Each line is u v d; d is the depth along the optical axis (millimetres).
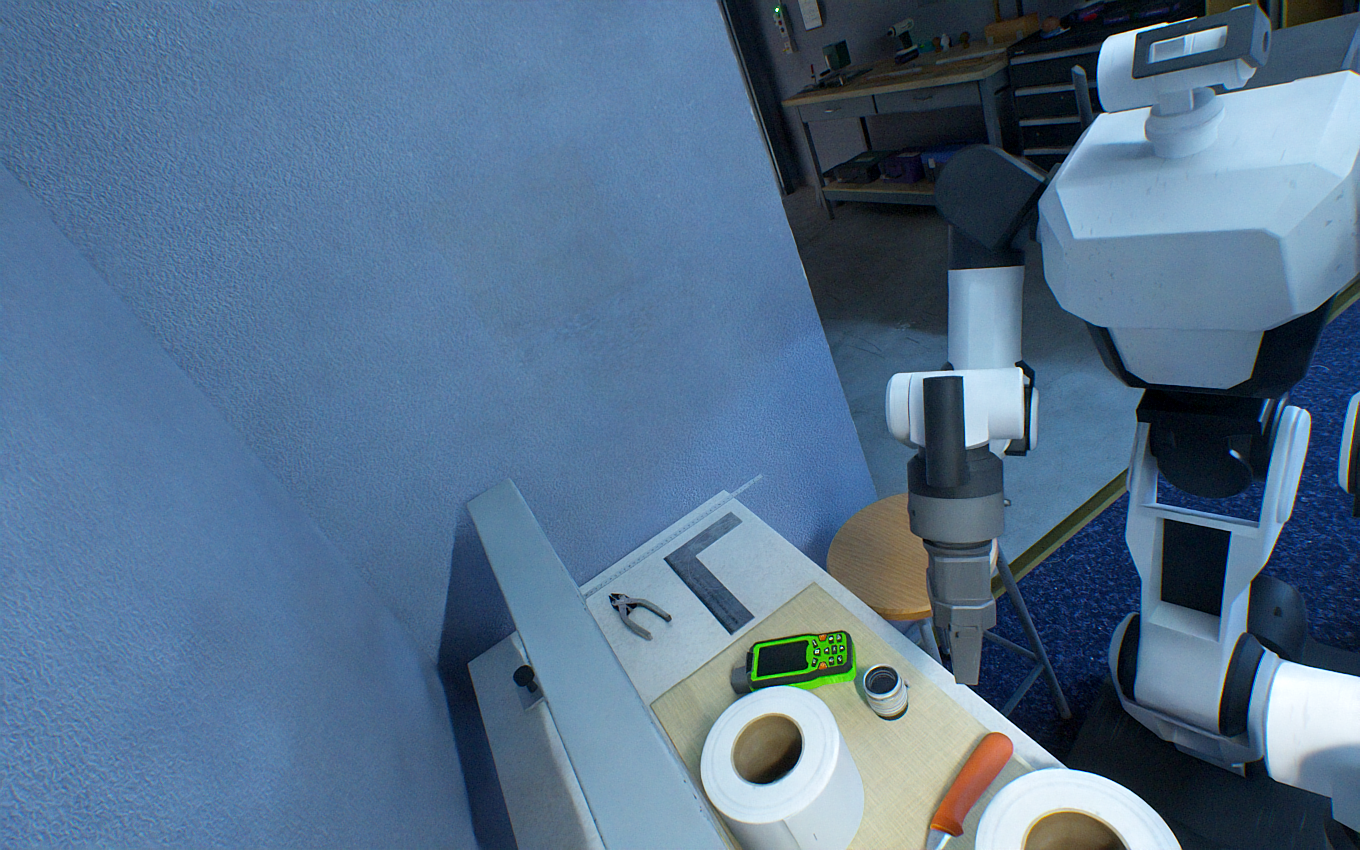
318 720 718
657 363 1264
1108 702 1458
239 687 619
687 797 559
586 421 1235
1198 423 846
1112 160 714
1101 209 702
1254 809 1219
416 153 990
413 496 1135
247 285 946
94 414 665
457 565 1206
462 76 987
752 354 1351
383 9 923
